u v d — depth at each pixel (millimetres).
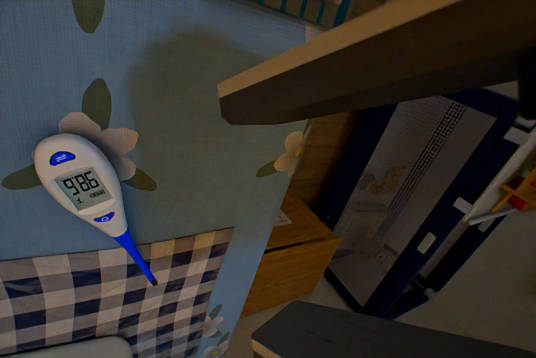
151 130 149
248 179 203
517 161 948
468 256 1603
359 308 1502
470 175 1044
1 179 128
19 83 112
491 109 979
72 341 208
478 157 1019
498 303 1553
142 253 192
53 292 175
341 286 1596
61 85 119
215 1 131
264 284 1259
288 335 70
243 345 1255
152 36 125
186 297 245
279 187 224
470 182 1042
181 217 192
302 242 1293
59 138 120
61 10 106
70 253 166
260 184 212
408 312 1690
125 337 235
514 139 921
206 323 288
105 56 121
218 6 133
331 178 1817
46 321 185
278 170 213
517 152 920
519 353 56
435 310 1767
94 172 135
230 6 136
